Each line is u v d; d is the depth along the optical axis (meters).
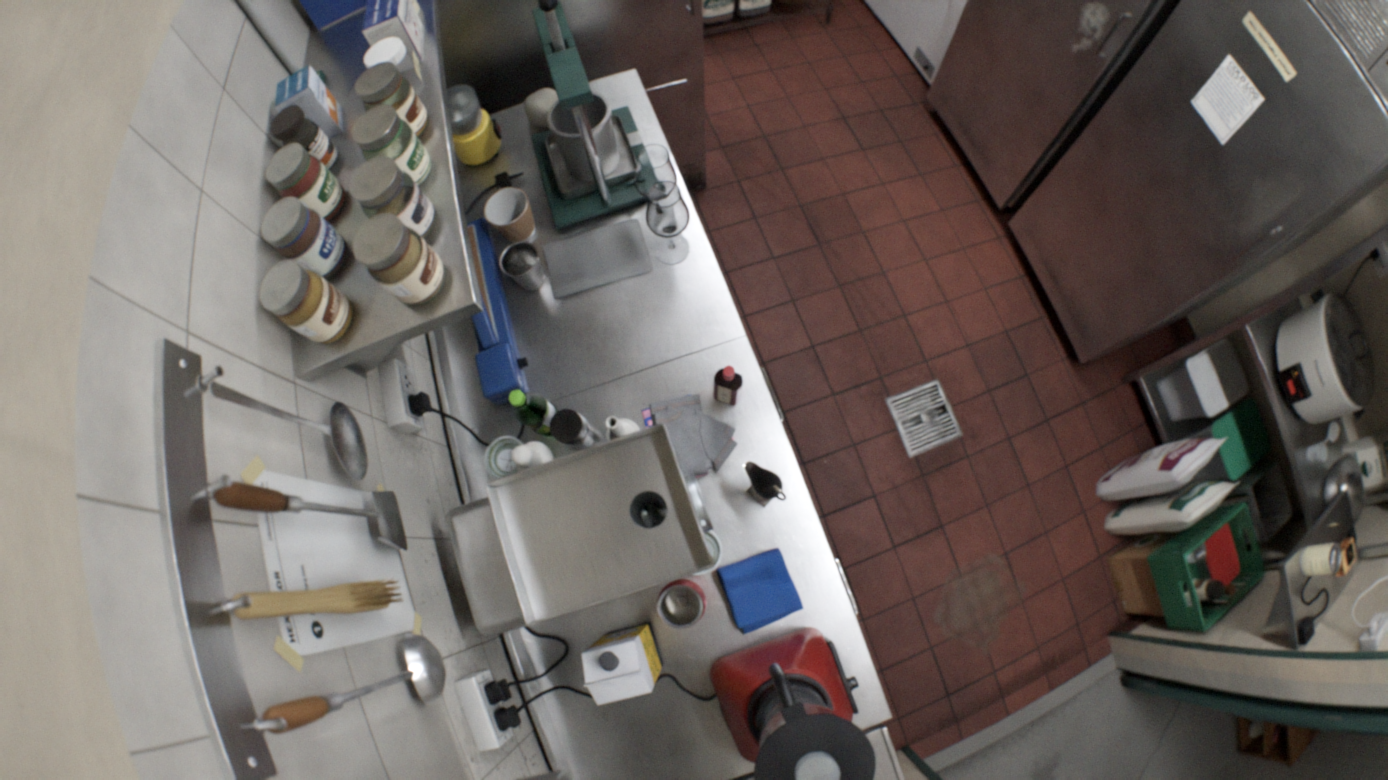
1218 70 0.952
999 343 2.130
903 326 2.147
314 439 0.642
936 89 2.252
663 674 1.009
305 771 0.383
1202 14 0.906
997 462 2.001
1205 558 1.508
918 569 1.899
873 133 2.407
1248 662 1.064
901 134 2.409
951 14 2.055
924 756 1.709
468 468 1.094
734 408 1.157
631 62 1.532
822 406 2.062
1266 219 0.996
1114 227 1.591
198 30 0.462
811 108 2.444
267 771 0.323
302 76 0.645
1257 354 1.350
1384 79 0.439
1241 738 1.566
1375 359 1.081
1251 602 1.315
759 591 1.040
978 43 1.853
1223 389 1.701
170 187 0.427
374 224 0.560
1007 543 1.918
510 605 0.778
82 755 0.142
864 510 1.959
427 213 0.659
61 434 0.240
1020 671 1.784
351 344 0.645
